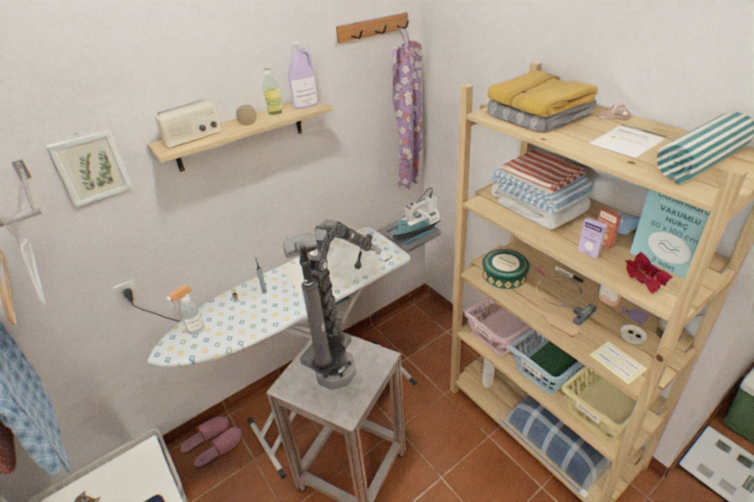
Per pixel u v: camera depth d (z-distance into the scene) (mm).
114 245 1893
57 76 1549
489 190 2031
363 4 2118
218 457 2418
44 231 1718
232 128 1888
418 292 3306
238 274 2320
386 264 2192
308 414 1791
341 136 2350
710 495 2161
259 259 2360
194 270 2162
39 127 1577
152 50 1685
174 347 1836
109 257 1901
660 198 1481
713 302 1671
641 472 2259
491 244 2592
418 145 2598
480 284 2111
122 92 1683
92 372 2066
